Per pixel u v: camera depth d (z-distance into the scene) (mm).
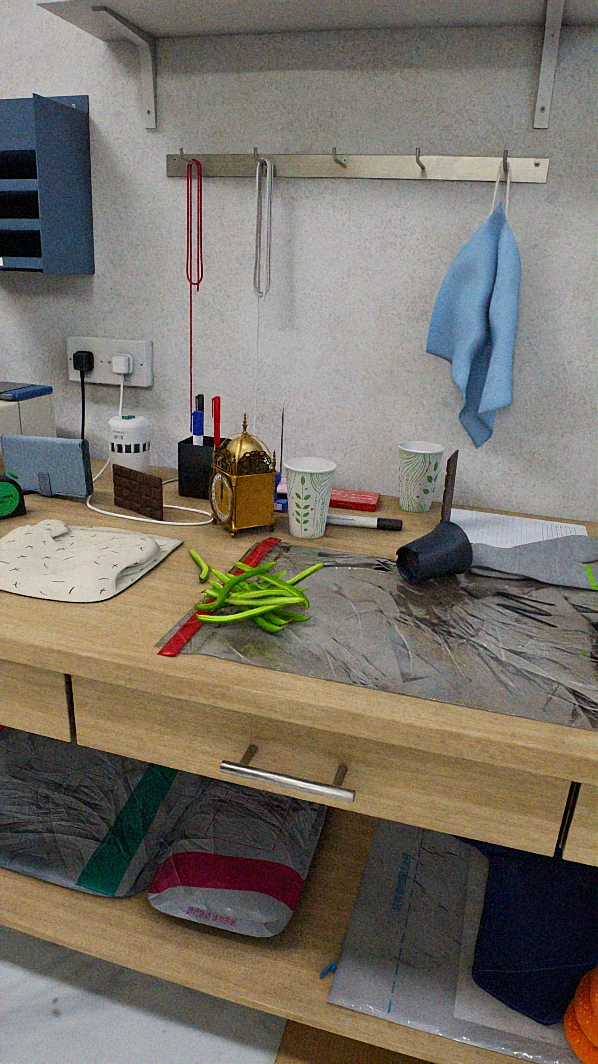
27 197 1285
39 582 857
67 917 1063
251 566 961
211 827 1164
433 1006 956
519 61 1043
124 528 1085
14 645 756
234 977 985
